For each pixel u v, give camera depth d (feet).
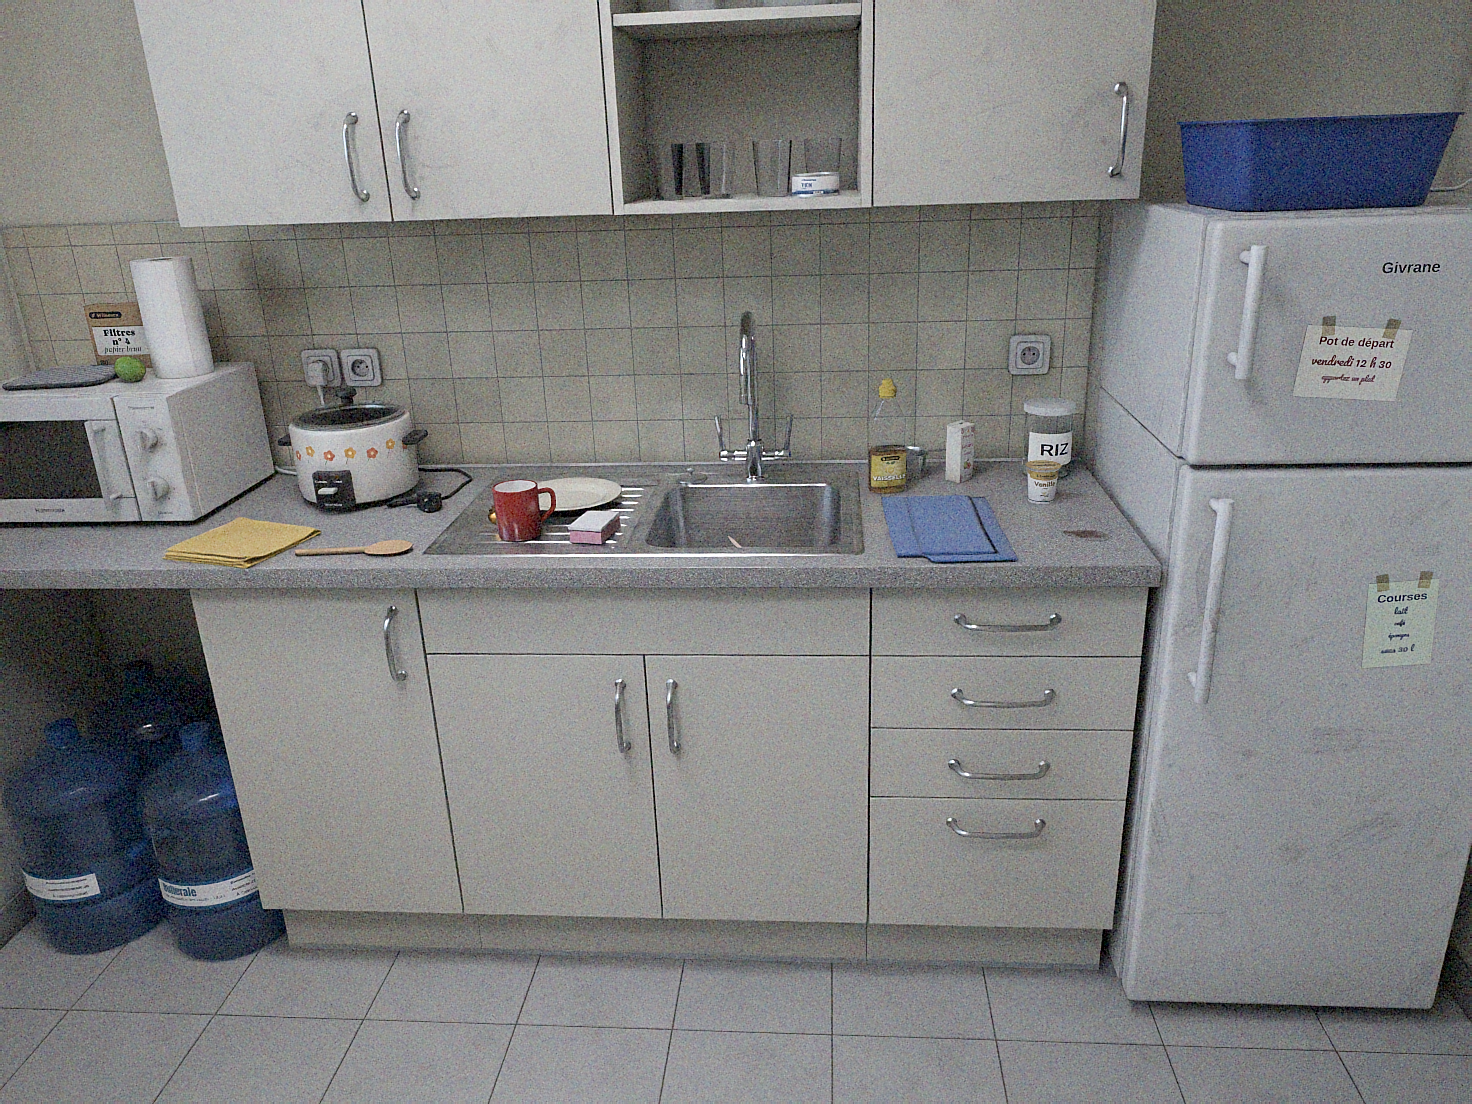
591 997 7.072
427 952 7.520
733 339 7.540
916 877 6.757
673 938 7.334
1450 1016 6.683
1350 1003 6.575
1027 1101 6.203
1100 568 5.813
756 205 6.199
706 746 6.538
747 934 7.275
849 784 6.556
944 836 6.636
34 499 6.924
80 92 7.314
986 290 7.295
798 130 6.959
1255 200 5.316
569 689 6.471
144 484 6.748
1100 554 5.962
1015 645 6.151
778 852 6.769
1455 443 5.348
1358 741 5.957
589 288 7.491
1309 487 5.480
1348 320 5.182
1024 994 6.970
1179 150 6.928
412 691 6.558
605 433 7.850
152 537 6.766
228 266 7.627
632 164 6.539
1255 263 4.941
